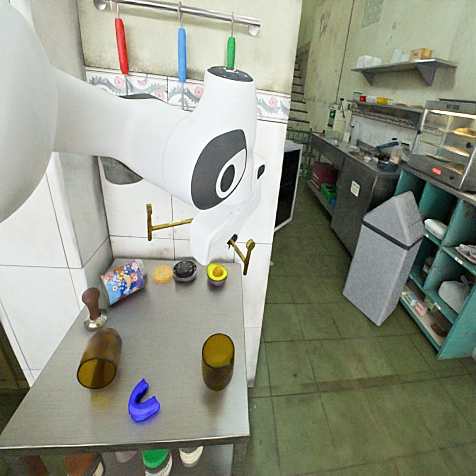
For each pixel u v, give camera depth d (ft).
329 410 3.880
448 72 6.042
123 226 2.636
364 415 3.871
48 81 0.347
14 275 2.077
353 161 7.842
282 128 2.486
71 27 1.813
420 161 5.802
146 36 2.013
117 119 0.810
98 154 0.799
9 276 2.074
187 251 2.871
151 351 1.804
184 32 1.928
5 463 2.738
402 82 7.804
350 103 11.040
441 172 5.178
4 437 1.227
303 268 7.178
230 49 2.006
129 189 2.493
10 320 2.249
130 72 2.088
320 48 15.650
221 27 2.072
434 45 6.506
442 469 3.328
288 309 5.706
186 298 2.316
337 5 13.152
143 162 0.894
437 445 3.587
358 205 7.438
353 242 7.637
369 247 5.479
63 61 1.753
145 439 1.340
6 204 0.312
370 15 9.803
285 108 2.404
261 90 2.310
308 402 3.952
